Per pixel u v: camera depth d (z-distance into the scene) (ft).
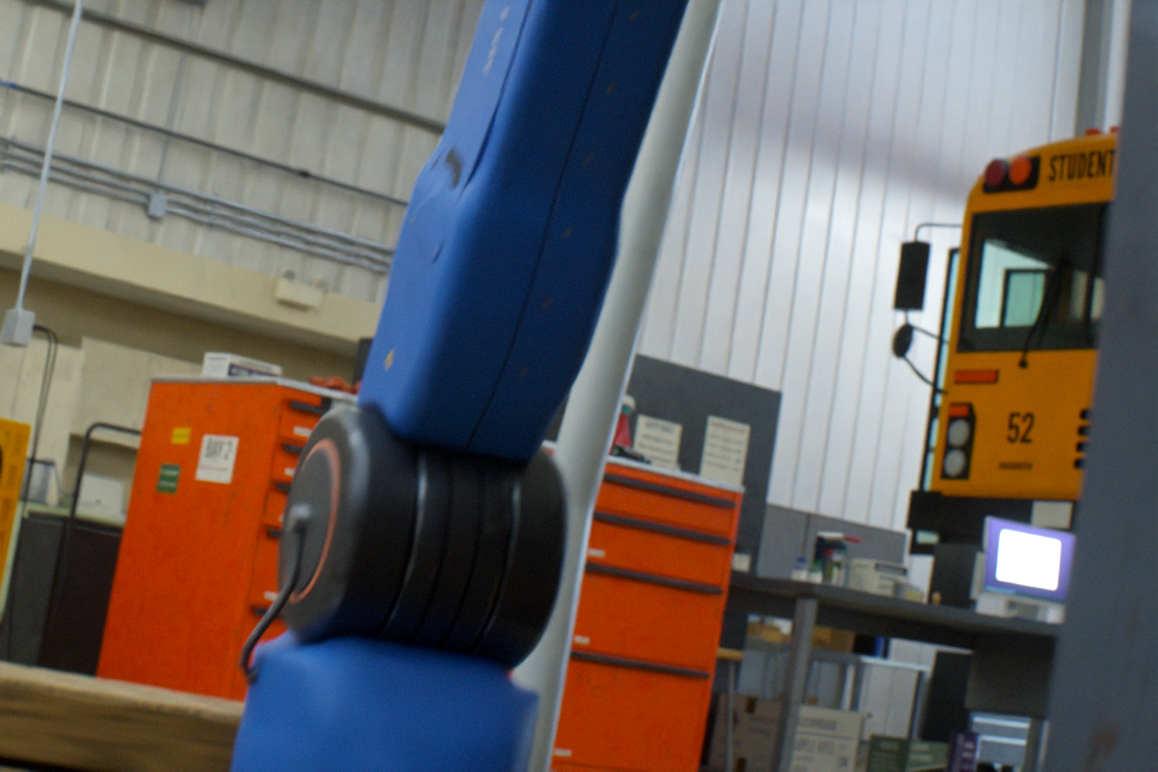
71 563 26.379
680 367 26.579
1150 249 2.006
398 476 4.028
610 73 3.909
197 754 5.430
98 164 48.076
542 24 3.866
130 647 21.419
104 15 48.360
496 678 4.075
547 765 5.288
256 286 49.959
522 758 4.018
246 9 50.492
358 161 51.740
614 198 3.980
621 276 5.422
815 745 24.972
